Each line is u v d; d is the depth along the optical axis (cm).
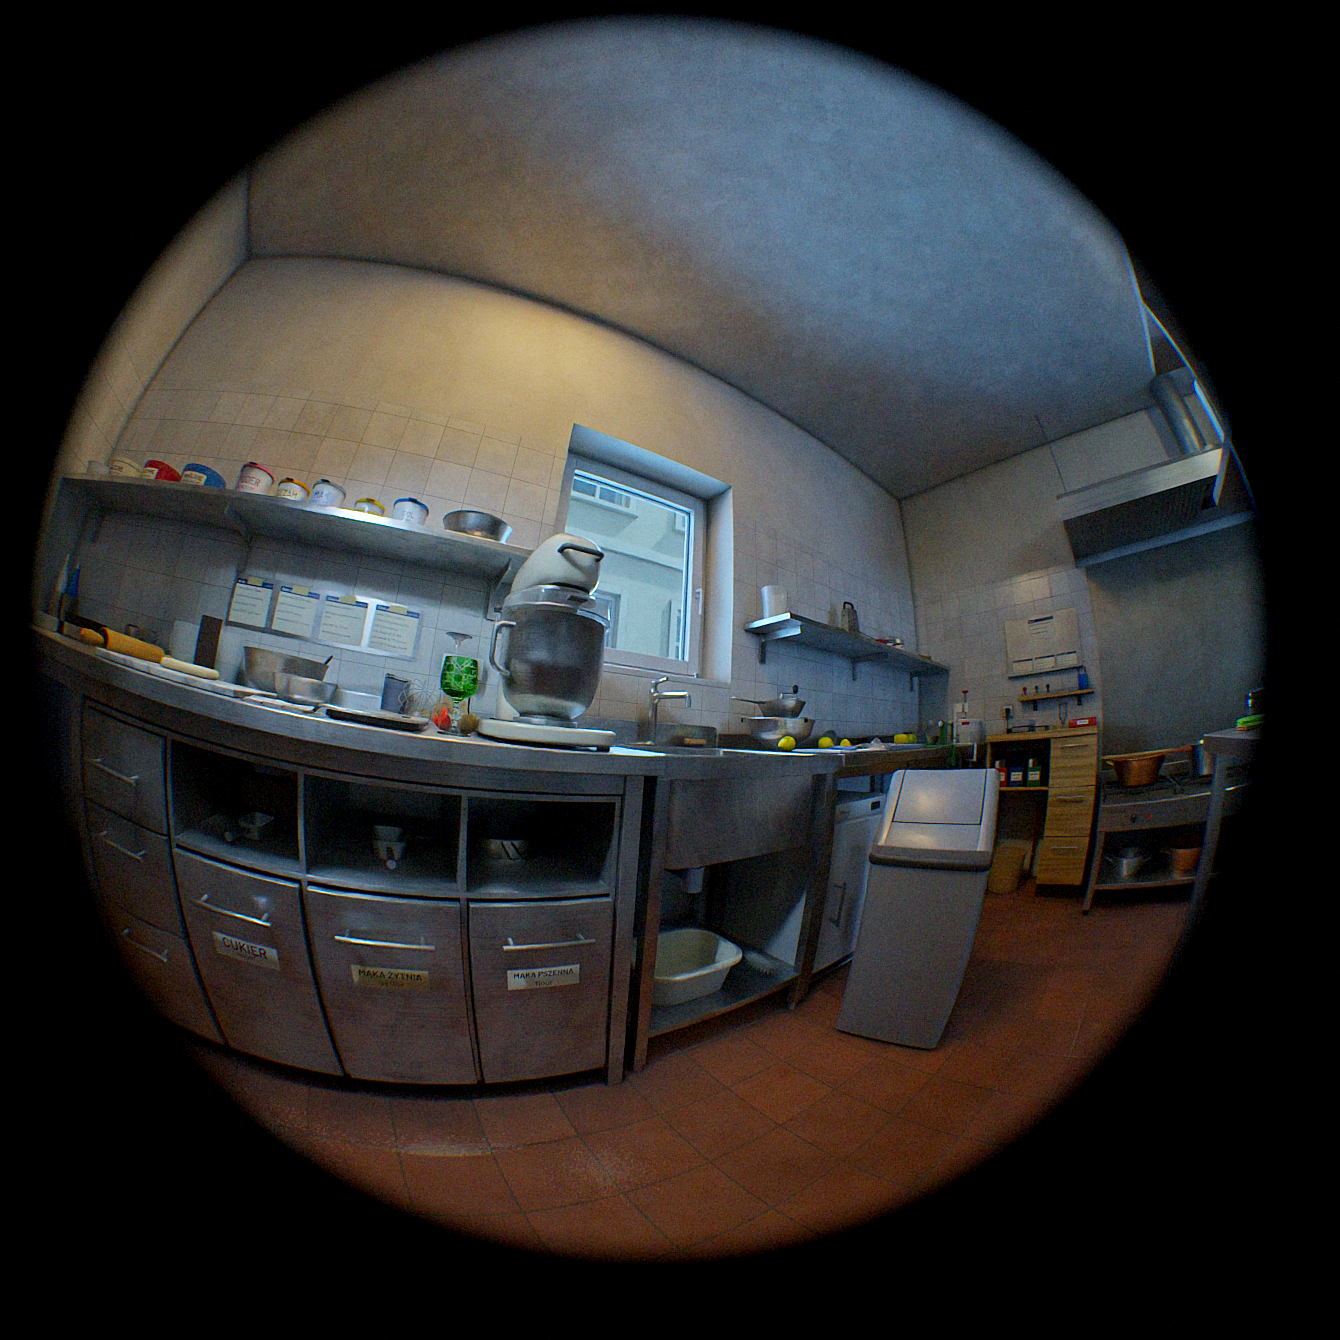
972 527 250.6
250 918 37.4
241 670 89.5
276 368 99.0
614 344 183.1
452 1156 29.6
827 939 115.6
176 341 64.2
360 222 94.1
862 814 137.3
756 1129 47.0
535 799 74.5
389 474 123.7
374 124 43.3
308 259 100.5
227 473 89.8
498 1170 29.3
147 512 67.1
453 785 67.2
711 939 113.8
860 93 37.6
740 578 196.6
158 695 35.5
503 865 83.5
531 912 67.6
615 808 82.2
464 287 144.8
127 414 53.0
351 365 117.0
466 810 67.7
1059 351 116.4
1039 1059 32.4
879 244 109.9
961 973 65.8
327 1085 34.6
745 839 101.6
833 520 248.7
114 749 28.6
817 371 199.3
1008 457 219.6
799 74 37.2
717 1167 35.5
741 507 205.8
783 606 209.1
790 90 46.4
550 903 70.2
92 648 35.6
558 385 163.4
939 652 267.7
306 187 59.0
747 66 38.6
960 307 125.6
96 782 23.4
